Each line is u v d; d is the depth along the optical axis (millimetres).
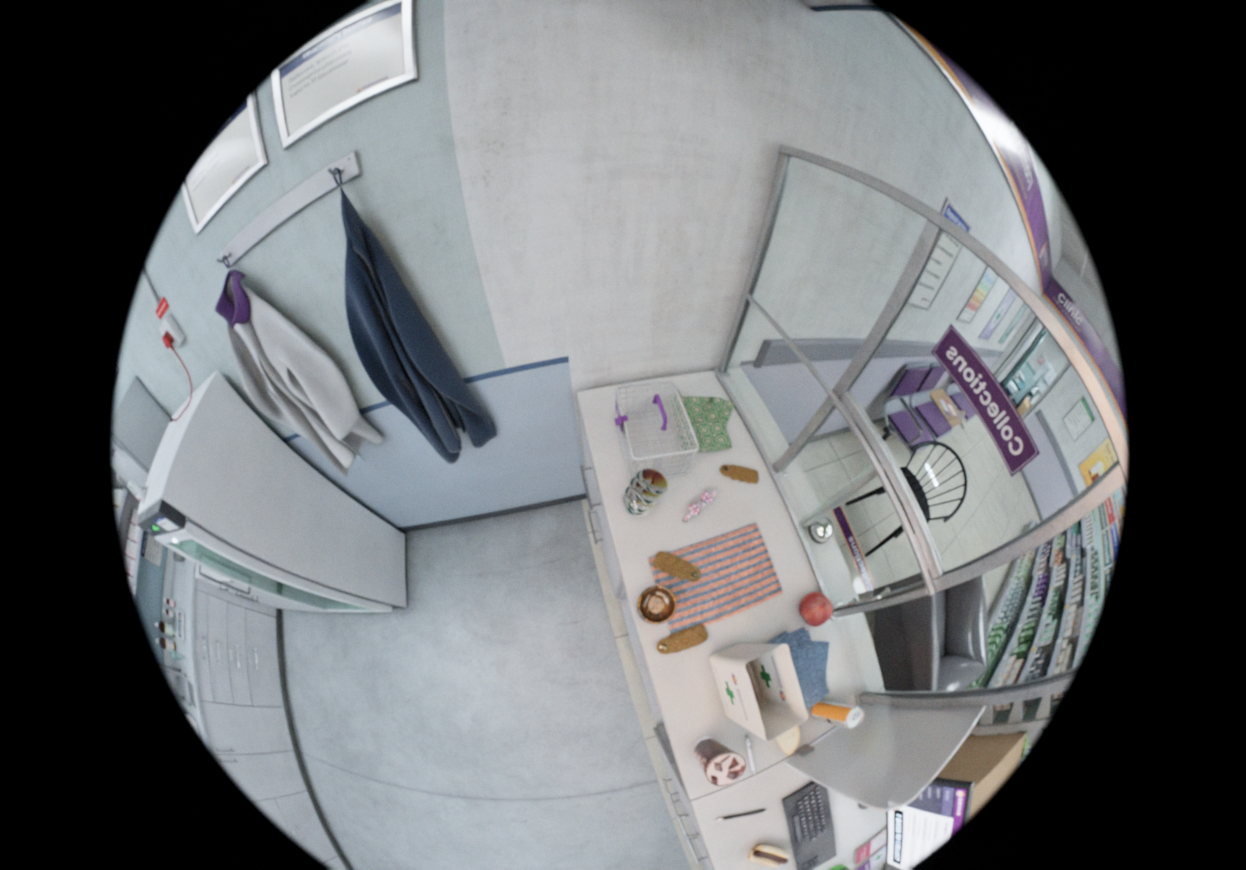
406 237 468
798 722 348
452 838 525
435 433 887
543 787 874
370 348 605
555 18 148
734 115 381
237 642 536
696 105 363
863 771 223
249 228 192
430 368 680
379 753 781
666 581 705
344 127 184
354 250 380
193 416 248
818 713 459
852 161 446
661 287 792
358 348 568
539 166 445
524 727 1078
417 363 640
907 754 182
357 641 1172
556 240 608
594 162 465
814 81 254
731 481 863
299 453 816
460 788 784
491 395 963
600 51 236
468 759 913
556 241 610
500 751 976
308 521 778
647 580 709
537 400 1046
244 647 577
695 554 743
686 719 516
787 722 367
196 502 242
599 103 346
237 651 494
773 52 208
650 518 799
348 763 643
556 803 818
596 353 944
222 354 347
